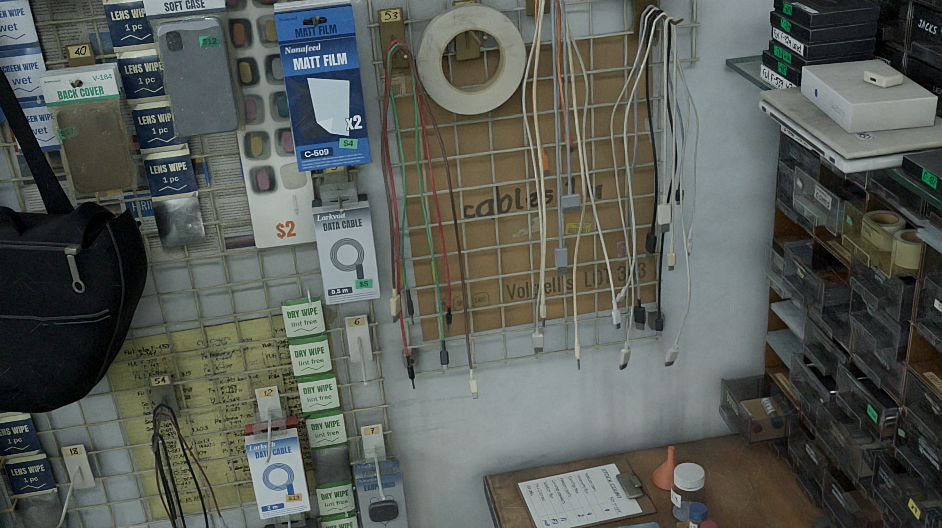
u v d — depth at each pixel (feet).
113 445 4.771
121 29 3.904
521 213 4.542
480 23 4.041
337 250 4.256
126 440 4.772
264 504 4.716
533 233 4.662
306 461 4.985
